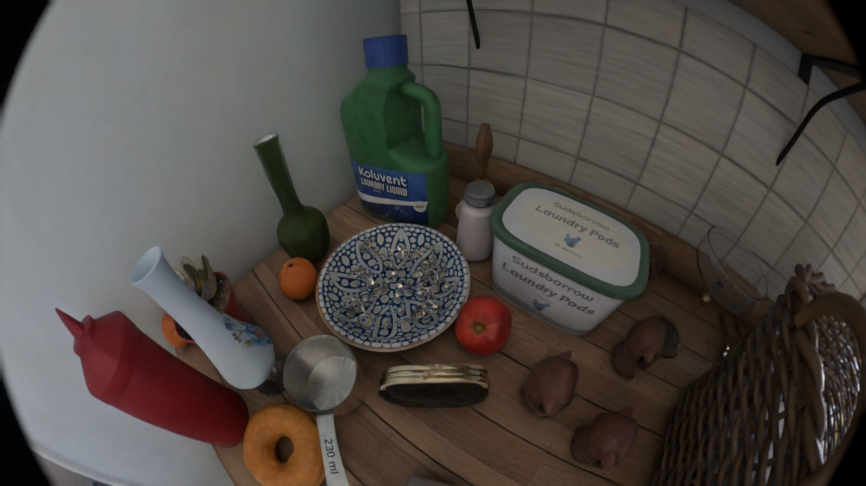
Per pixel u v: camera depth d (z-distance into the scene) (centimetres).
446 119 47.1
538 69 31.1
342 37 31.8
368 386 25.2
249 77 24.3
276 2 20.6
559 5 22.9
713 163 21.1
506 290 31.3
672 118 22.6
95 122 8.6
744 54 10.0
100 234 13.2
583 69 27.1
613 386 23.3
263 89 26.9
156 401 9.6
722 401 10.8
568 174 38.5
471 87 39.7
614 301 21.5
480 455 19.9
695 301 29.4
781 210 14.3
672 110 22.1
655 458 15.7
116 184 14.0
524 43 29.7
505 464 19.0
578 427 20.7
